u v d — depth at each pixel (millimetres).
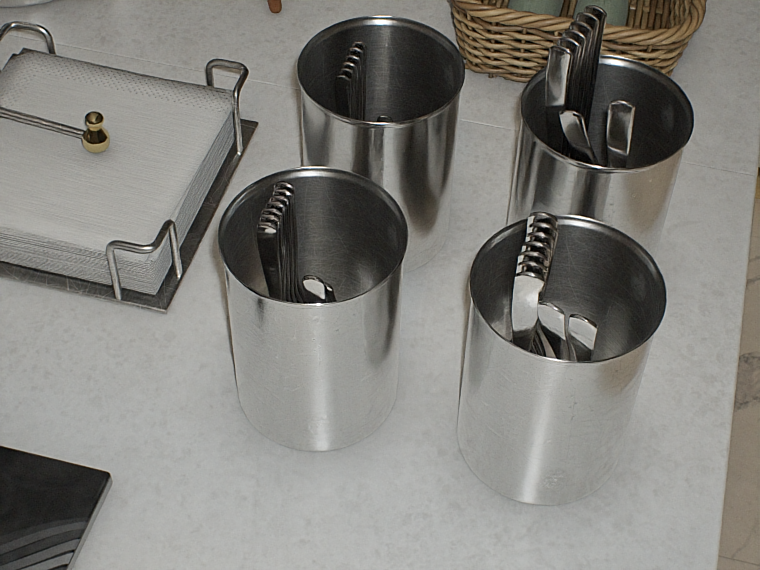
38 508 701
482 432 703
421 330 807
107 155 851
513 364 642
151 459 741
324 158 774
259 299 654
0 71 910
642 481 737
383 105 849
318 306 644
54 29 997
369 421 742
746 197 890
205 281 830
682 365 793
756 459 1823
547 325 596
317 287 635
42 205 819
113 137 862
